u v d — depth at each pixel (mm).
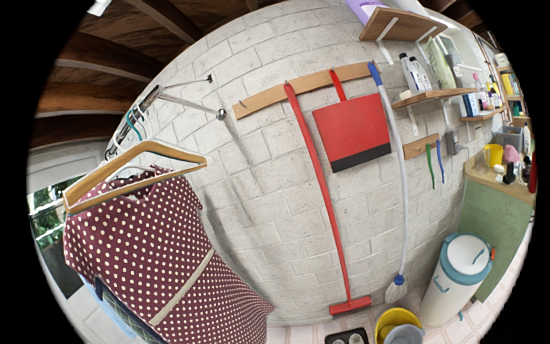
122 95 585
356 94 438
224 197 590
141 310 141
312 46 409
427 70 339
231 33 416
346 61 409
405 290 528
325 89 450
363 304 581
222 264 508
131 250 196
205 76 479
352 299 675
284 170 535
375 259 585
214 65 463
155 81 499
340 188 524
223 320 343
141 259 213
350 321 678
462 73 257
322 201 546
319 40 398
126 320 132
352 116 398
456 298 180
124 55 310
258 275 683
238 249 650
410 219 520
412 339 238
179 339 172
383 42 351
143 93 520
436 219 495
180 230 374
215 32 417
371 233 553
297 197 553
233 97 492
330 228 567
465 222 402
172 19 287
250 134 522
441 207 477
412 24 194
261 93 460
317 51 414
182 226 388
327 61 420
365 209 531
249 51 437
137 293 158
